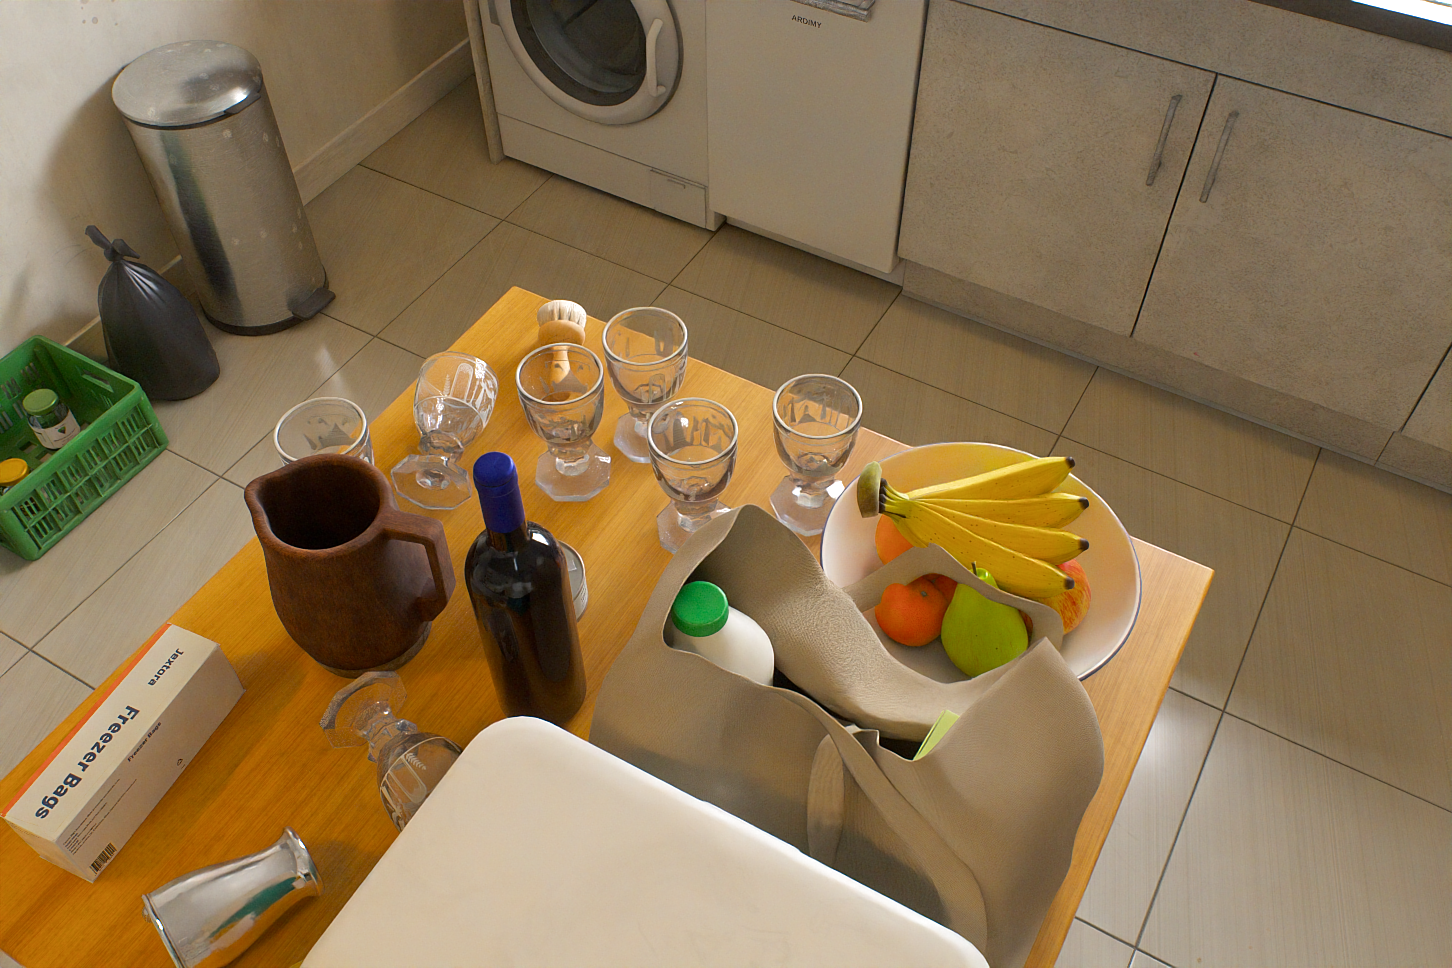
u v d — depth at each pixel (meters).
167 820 1.010
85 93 2.369
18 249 2.372
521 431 1.281
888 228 2.558
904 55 2.267
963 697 0.921
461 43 3.252
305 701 1.079
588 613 1.137
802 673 0.917
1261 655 2.162
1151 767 2.027
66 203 2.424
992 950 0.819
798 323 2.705
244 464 2.451
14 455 2.452
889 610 1.058
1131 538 1.190
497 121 3.007
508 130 3.004
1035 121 2.236
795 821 0.901
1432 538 2.324
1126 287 2.374
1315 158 2.023
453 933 0.698
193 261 2.556
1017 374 2.602
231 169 2.391
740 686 0.855
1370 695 2.111
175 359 2.473
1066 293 2.455
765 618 0.930
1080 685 0.842
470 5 2.758
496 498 0.858
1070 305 2.470
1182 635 1.119
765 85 2.473
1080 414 2.529
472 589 0.922
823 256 2.820
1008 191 2.364
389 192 3.006
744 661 0.878
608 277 2.803
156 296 2.412
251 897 0.910
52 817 0.931
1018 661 0.838
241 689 1.079
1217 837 1.950
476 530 1.199
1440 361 2.172
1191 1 1.956
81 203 2.453
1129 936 1.851
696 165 2.765
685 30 2.529
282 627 1.128
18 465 2.286
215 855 0.991
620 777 0.759
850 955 0.690
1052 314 2.591
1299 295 2.201
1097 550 1.111
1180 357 2.500
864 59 2.316
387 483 1.012
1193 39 1.994
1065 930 0.950
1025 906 0.898
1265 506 2.375
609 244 2.877
